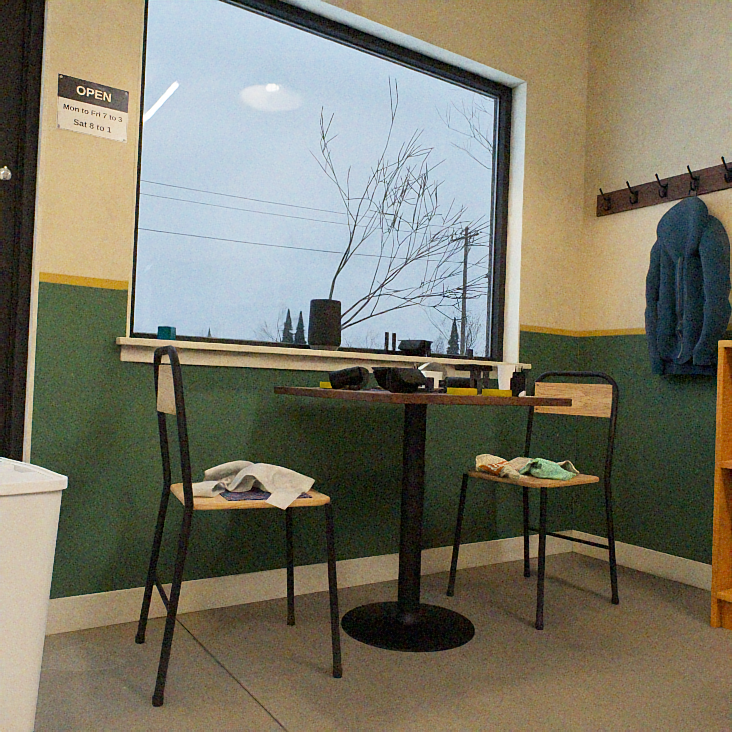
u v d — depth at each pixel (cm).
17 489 117.8
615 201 306.6
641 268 295.9
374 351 268.7
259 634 201.1
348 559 251.8
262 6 243.1
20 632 120.6
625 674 182.9
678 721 157.8
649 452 288.8
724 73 268.5
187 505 159.9
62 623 196.5
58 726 145.0
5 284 200.2
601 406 249.1
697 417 271.7
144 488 210.5
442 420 276.4
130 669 174.1
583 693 170.5
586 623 221.5
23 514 119.5
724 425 224.0
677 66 285.7
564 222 316.6
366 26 260.7
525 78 301.9
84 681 166.4
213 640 195.2
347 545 251.5
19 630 120.4
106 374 204.1
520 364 294.0
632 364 297.6
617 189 308.1
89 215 201.2
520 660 189.5
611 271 308.9
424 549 271.2
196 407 219.5
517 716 157.2
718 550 222.4
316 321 241.5
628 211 302.7
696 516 270.2
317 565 243.2
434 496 274.3
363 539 255.4
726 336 263.2
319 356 241.2
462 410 282.4
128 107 207.3
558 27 313.7
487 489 290.4
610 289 308.9
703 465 268.7
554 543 312.1
